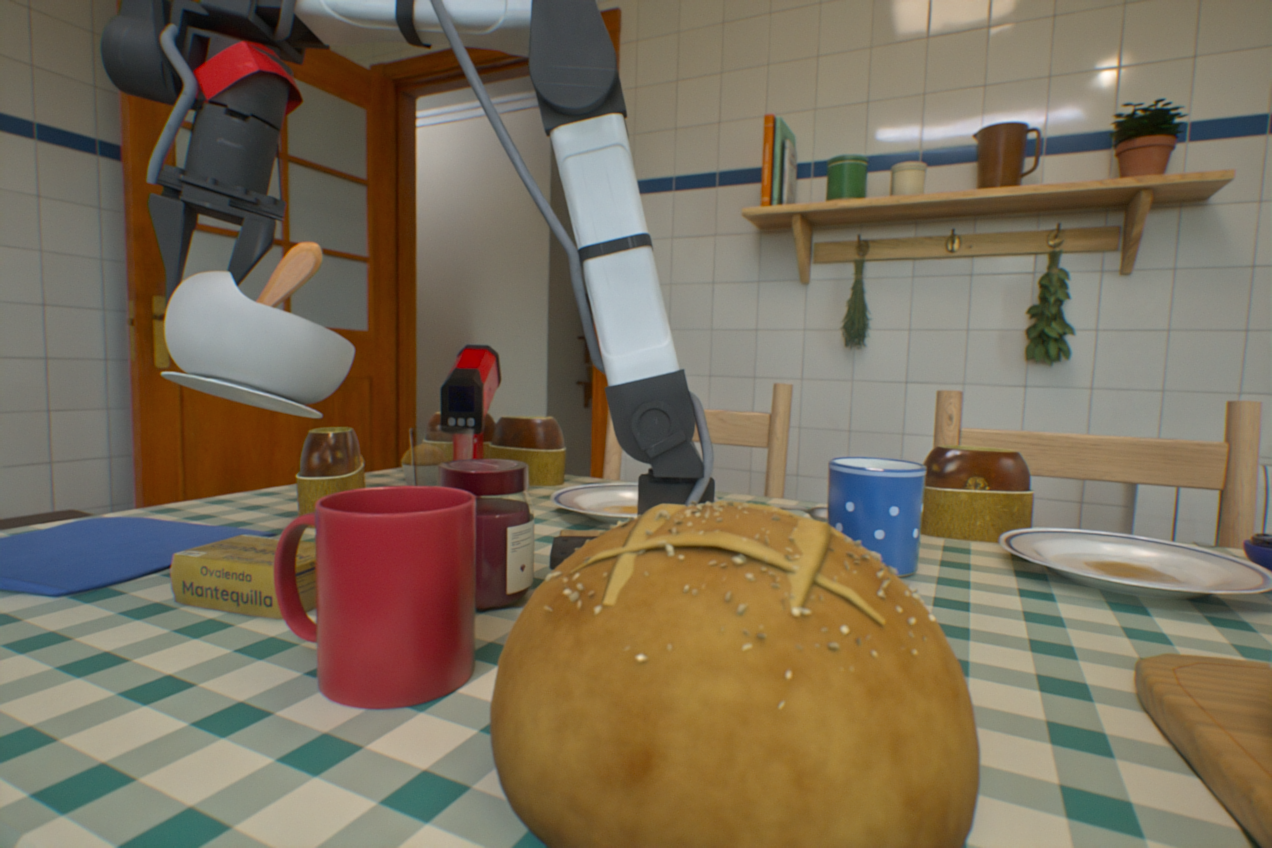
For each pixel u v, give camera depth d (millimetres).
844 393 2041
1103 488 1769
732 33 2118
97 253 2035
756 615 240
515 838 246
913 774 226
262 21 504
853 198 1855
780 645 232
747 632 234
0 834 244
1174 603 529
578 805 228
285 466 2392
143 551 574
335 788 272
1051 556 632
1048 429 1815
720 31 2134
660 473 513
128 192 1907
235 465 2228
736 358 2181
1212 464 840
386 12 503
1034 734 328
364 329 2679
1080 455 894
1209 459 841
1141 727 338
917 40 1891
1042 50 1765
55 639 405
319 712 330
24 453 1908
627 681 232
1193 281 1660
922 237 1903
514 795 254
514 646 281
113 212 2065
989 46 1816
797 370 2098
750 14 2089
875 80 1946
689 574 256
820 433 2080
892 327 1969
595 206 513
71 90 1952
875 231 1972
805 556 267
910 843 223
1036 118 1780
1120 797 280
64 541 599
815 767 216
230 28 527
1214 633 468
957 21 1845
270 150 533
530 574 489
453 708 337
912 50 1899
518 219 4243
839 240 2018
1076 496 1797
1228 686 346
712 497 542
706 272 2207
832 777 216
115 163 2062
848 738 221
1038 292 1804
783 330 2109
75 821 248
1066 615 495
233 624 435
